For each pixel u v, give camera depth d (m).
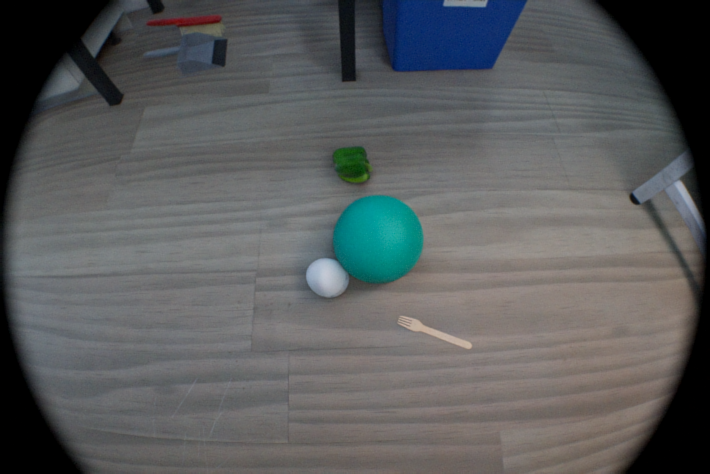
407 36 0.762
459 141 0.793
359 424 0.576
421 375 0.604
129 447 0.557
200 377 0.607
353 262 0.550
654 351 0.601
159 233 0.718
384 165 0.771
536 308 0.644
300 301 0.658
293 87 0.867
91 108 0.874
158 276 0.681
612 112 0.835
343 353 0.621
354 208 0.558
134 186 0.765
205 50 0.934
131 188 0.763
